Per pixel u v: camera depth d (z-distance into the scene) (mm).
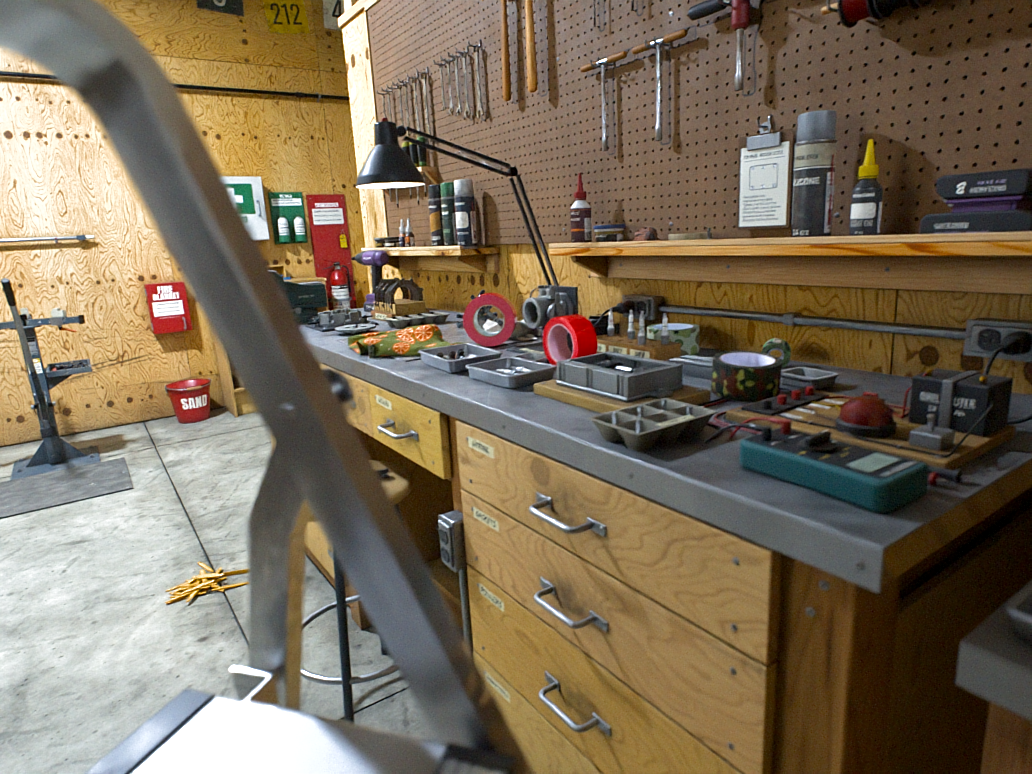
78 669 1891
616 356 1139
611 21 1517
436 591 429
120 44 353
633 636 859
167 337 4590
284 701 516
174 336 4614
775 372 1000
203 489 3250
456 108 2138
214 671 1850
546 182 1819
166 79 374
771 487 693
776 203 1234
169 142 362
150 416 4609
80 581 2400
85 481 3430
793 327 1295
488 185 2062
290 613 490
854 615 612
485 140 2032
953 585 751
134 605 2218
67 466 3690
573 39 1631
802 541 620
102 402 4428
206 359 4758
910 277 1080
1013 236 846
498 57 1901
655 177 1489
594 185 1661
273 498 455
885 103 1060
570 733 1037
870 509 621
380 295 2299
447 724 431
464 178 2173
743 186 1286
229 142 4614
